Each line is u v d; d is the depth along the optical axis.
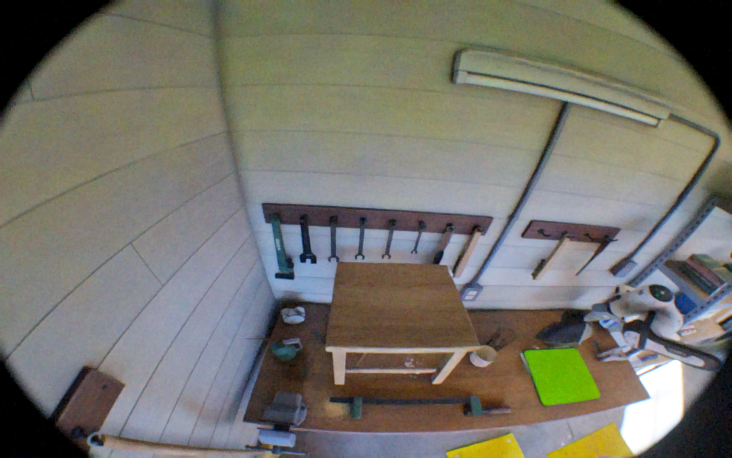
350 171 0.700
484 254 0.916
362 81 0.530
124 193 0.338
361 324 0.604
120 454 0.257
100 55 0.221
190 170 0.496
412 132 0.615
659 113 0.461
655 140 0.555
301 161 0.682
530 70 0.447
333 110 0.581
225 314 0.701
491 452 1.113
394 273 0.782
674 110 0.479
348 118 0.595
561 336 0.854
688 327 0.920
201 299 0.581
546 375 0.841
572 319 0.848
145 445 0.270
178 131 0.433
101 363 0.285
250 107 0.575
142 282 0.390
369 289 0.714
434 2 0.393
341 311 0.637
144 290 0.394
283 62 0.498
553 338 0.875
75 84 0.208
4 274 0.167
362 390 0.805
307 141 0.640
